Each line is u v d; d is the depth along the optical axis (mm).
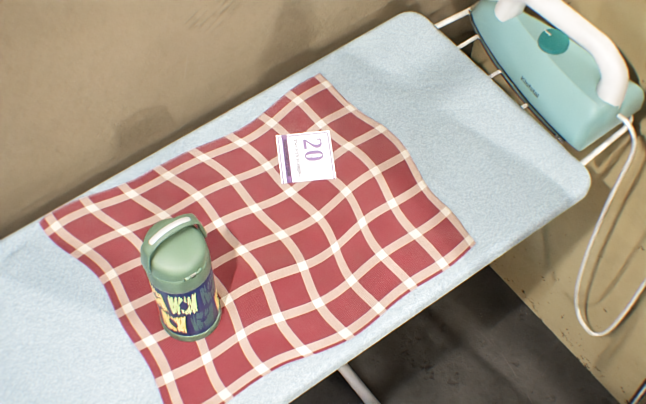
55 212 1268
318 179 1296
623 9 1404
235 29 1326
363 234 1257
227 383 1151
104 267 1229
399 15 1453
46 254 1238
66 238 1250
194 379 1154
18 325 1188
